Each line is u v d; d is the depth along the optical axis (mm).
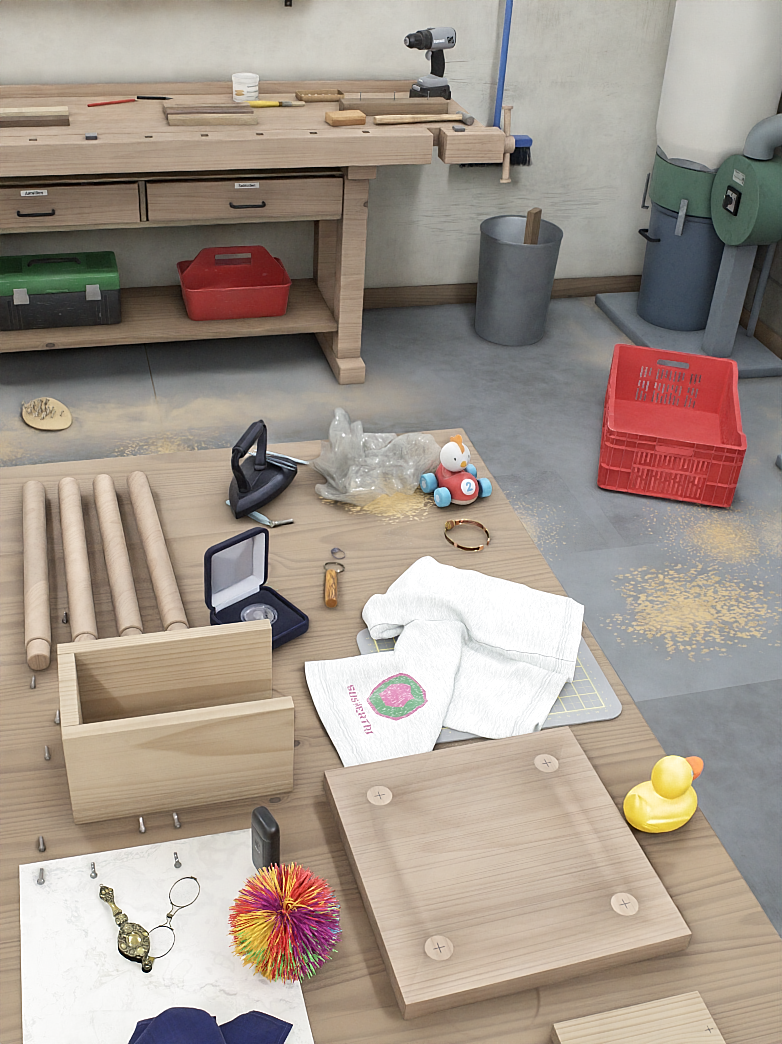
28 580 1527
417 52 3933
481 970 1084
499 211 4353
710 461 3312
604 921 1137
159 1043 991
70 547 1589
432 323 4352
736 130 3842
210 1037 996
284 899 1067
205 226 4089
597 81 4158
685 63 3802
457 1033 1056
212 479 1809
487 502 1800
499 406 3840
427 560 1639
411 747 1339
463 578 1622
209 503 1753
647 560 3160
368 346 4157
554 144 4255
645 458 3361
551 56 4062
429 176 4201
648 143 4351
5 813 1237
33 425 3520
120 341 3673
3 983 1070
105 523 1643
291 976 1094
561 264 4552
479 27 3938
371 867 1176
